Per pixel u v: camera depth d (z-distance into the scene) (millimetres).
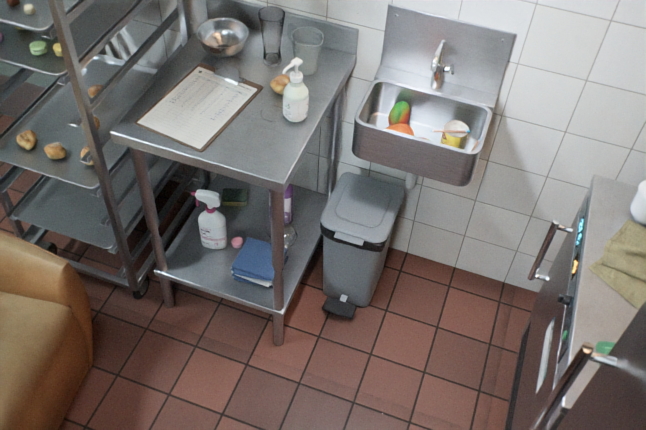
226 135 1925
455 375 2466
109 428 2279
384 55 2171
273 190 1896
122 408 2327
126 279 2489
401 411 2366
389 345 2535
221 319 2575
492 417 2367
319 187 2729
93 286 2646
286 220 2572
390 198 2412
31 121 2300
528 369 2037
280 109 2008
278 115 1990
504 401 2408
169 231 2645
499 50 2020
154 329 2534
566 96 2062
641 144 2089
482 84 2122
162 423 2299
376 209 2371
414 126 2209
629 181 2200
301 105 1920
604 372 1202
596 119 2082
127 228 2380
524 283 2712
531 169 2301
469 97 2116
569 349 1527
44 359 2002
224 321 2570
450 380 2452
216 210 2405
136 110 1977
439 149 1976
